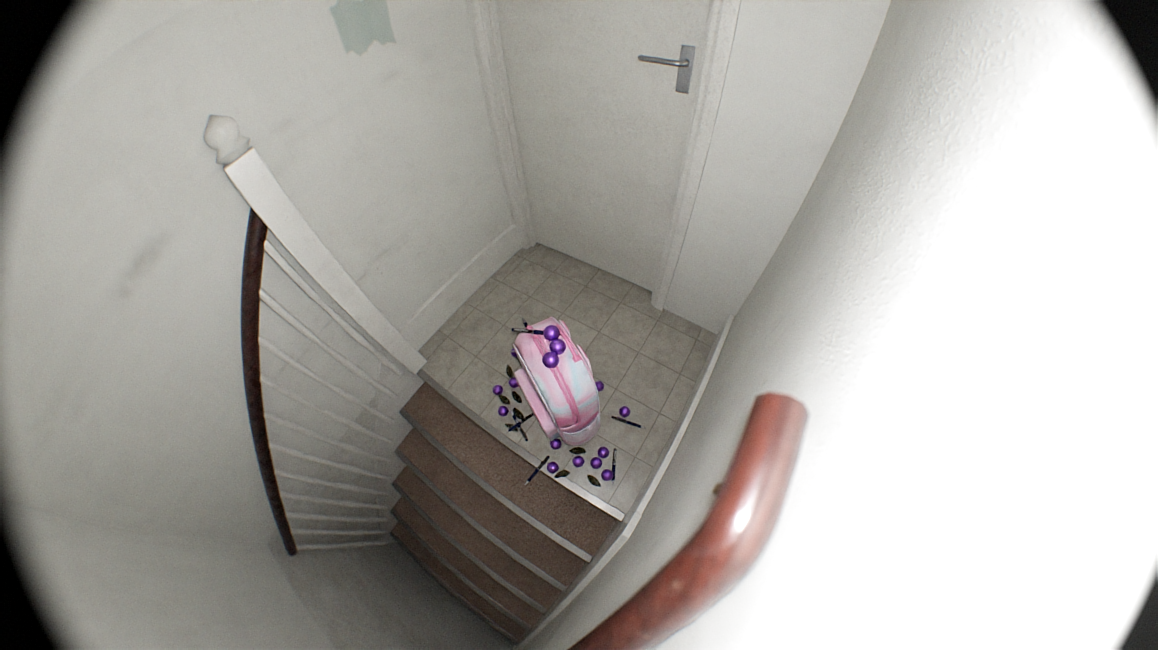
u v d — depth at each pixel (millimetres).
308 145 521
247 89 306
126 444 241
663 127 784
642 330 1318
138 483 264
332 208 679
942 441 84
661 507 622
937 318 115
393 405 1263
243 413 611
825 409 215
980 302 81
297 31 315
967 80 80
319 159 569
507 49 774
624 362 1235
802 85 448
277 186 449
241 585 474
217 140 279
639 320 1347
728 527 138
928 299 127
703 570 136
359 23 421
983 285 81
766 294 708
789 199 684
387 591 1131
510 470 1181
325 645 552
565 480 988
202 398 470
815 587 112
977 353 78
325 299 789
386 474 1385
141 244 233
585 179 1115
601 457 1006
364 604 916
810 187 621
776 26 377
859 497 124
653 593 156
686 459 677
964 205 100
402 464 1488
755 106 552
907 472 98
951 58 92
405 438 1425
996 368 64
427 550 1556
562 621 753
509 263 1563
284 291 646
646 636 151
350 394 961
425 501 1414
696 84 626
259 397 602
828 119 469
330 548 1092
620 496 956
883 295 186
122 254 194
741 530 133
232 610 367
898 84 199
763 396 186
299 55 359
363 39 461
